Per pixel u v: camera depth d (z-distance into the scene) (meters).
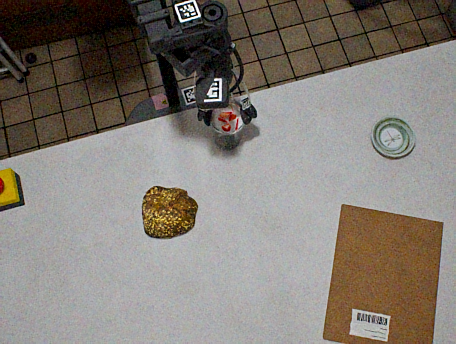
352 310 1.100
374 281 1.117
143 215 1.132
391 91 1.243
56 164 1.187
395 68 1.260
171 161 1.191
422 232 1.147
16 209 1.158
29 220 1.152
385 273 1.122
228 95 0.910
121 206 1.162
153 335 1.087
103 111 2.017
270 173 1.185
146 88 2.046
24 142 1.980
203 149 1.200
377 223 1.152
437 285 1.115
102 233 1.145
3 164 1.186
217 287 1.115
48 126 1.999
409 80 1.252
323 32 2.119
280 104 1.232
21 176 1.179
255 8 2.147
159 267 1.126
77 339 1.084
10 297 1.106
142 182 1.177
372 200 1.170
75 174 1.181
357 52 2.095
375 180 1.182
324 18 2.137
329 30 2.121
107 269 1.124
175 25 0.778
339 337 1.085
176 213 1.116
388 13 2.146
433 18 2.142
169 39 0.762
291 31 2.118
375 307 1.102
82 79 2.055
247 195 1.171
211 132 1.211
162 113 1.843
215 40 0.841
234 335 1.088
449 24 2.135
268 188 1.175
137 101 2.030
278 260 1.132
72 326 1.091
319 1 2.158
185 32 0.776
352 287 1.113
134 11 0.800
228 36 0.850
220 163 1.191
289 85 1.245
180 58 0.831
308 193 1.173
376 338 1.085
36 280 1.116
